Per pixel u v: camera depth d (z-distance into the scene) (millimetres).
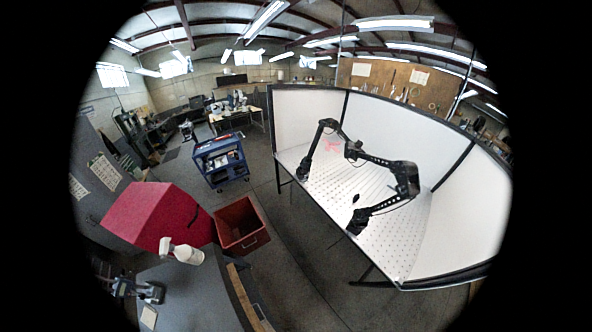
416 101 1269
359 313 663
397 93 1478
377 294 769
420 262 406
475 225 189
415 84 1157
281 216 1581
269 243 1292
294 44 4896
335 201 870
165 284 295
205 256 454
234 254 1156
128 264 657
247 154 2760
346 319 641
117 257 630
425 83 1020
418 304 535
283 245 1279
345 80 2198
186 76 3782
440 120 622
